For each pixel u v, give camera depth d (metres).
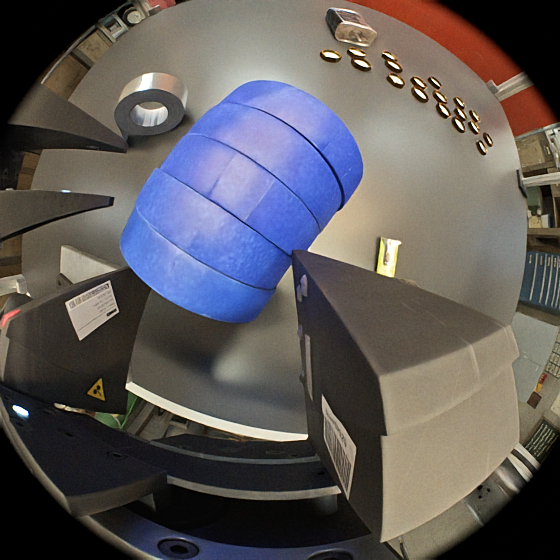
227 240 0.078
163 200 0.069
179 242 0.072
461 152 0.171
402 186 0.182
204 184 0.068
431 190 0.183
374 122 0.169
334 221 0.188
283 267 0.111
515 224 0.189
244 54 0.143
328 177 0.085
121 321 0.068
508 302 0.216
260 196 0.074
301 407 0.223
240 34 0.129
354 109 0.166
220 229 0.075
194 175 0.067
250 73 0.153
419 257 0.196
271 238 0.086
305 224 0.094
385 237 0.191
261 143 0.067
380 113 0.166
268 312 0.201
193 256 0.077
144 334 0.202
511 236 0.193
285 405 0.221
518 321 0.984
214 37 0.127
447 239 0.193
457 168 0.176
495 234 0.193
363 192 0.184
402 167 0.179
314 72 0.154
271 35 0.133
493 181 0.177
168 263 0.073
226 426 0.231
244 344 0.206
